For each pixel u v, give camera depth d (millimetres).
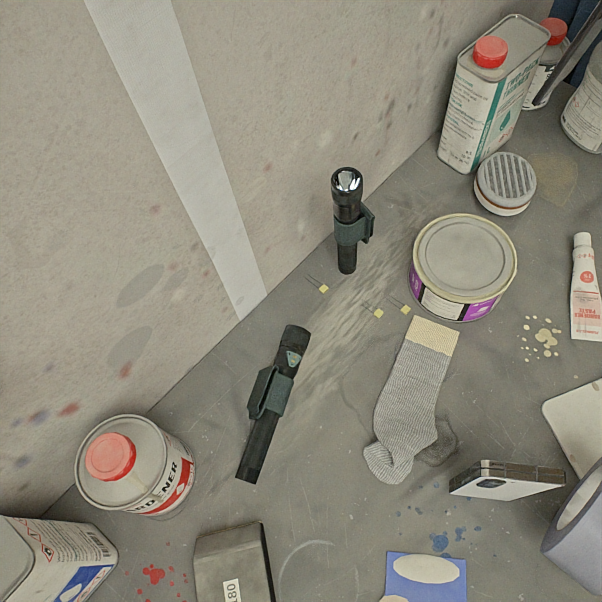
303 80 456
